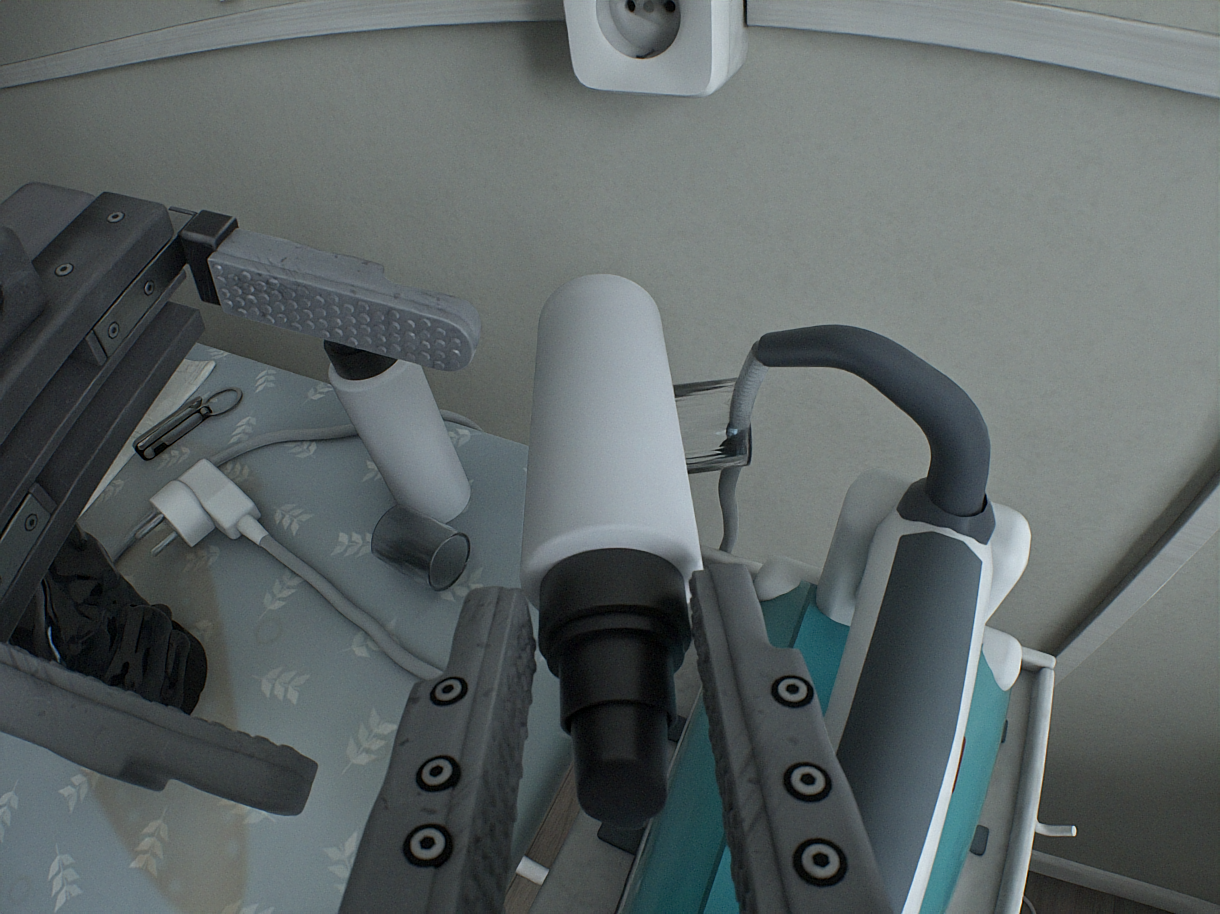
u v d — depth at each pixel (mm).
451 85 364
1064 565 424
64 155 620
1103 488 364
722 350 429
